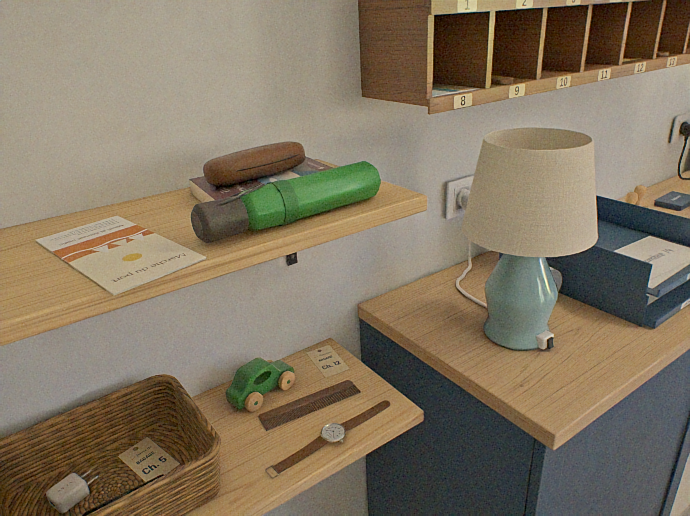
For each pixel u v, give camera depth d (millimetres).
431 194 1101
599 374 824
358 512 1326
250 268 904
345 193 645
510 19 926
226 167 674
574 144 827
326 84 872
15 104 635
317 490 1204
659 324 928
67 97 664
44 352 751
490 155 772
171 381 821
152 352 850
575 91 1270
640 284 911
